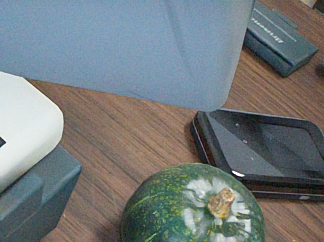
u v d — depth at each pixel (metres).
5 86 0.256
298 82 0.478
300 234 0.359
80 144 0.351
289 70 0.470
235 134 0.377
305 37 0.538
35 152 0.252
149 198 0.283
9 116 0.248
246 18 0.113
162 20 0.096
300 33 0.540
